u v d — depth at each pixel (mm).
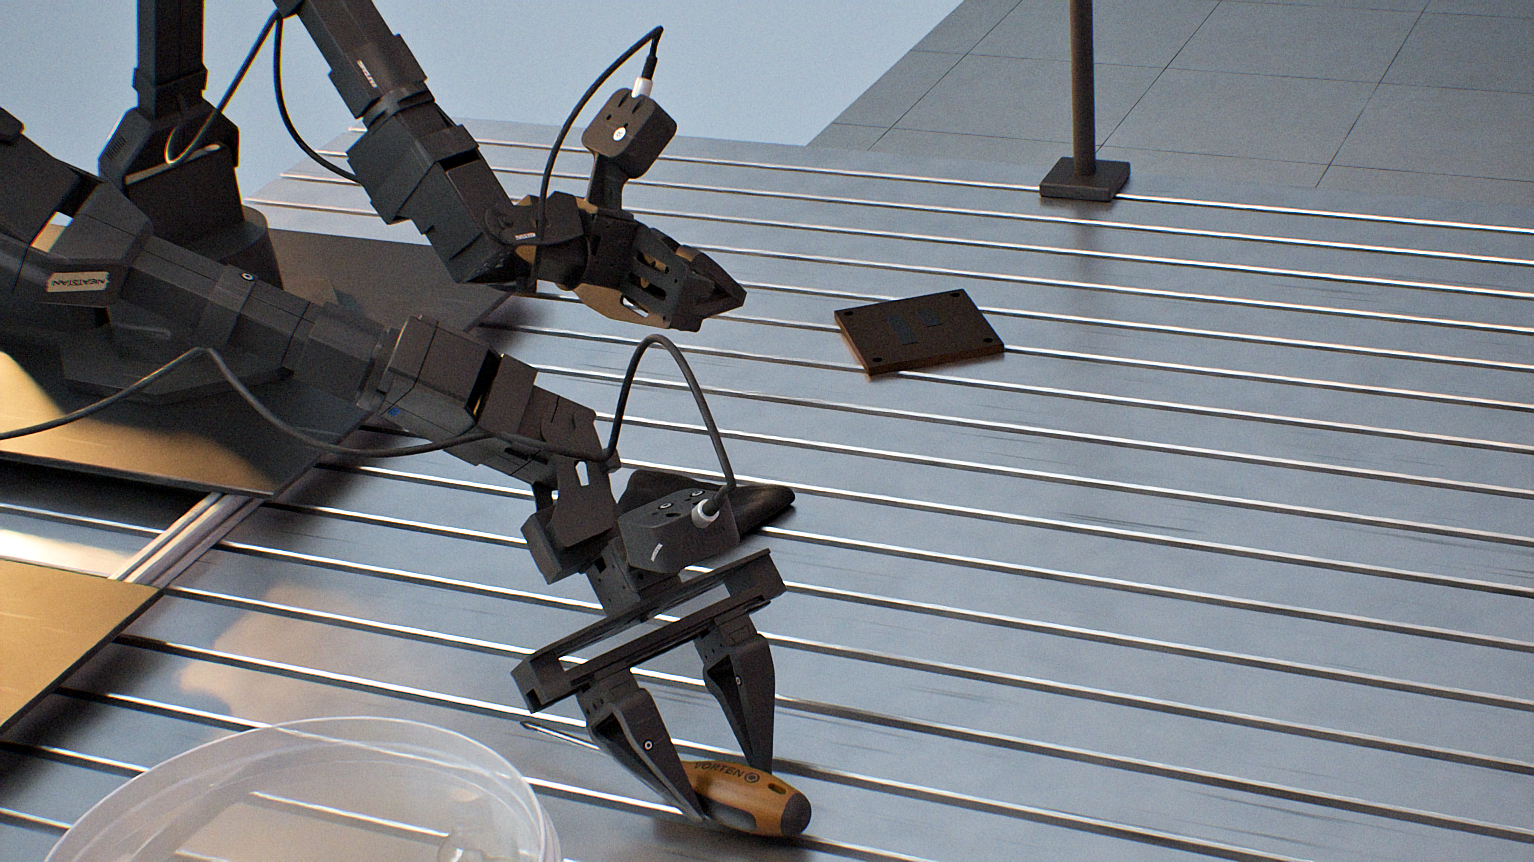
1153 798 1246
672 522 1168
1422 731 1277
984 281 1820
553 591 1476
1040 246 1868
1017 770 1277
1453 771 1245
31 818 1315
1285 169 4064
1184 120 4299
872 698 1347
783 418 1652
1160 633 1380
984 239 1888
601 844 1251
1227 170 4081
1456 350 1657
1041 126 4331
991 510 1518
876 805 1260
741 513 1517
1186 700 1320
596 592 1273
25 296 1201
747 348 1752
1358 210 1877
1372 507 1483
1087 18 1891
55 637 1427
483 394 1278
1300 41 4608
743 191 2020
